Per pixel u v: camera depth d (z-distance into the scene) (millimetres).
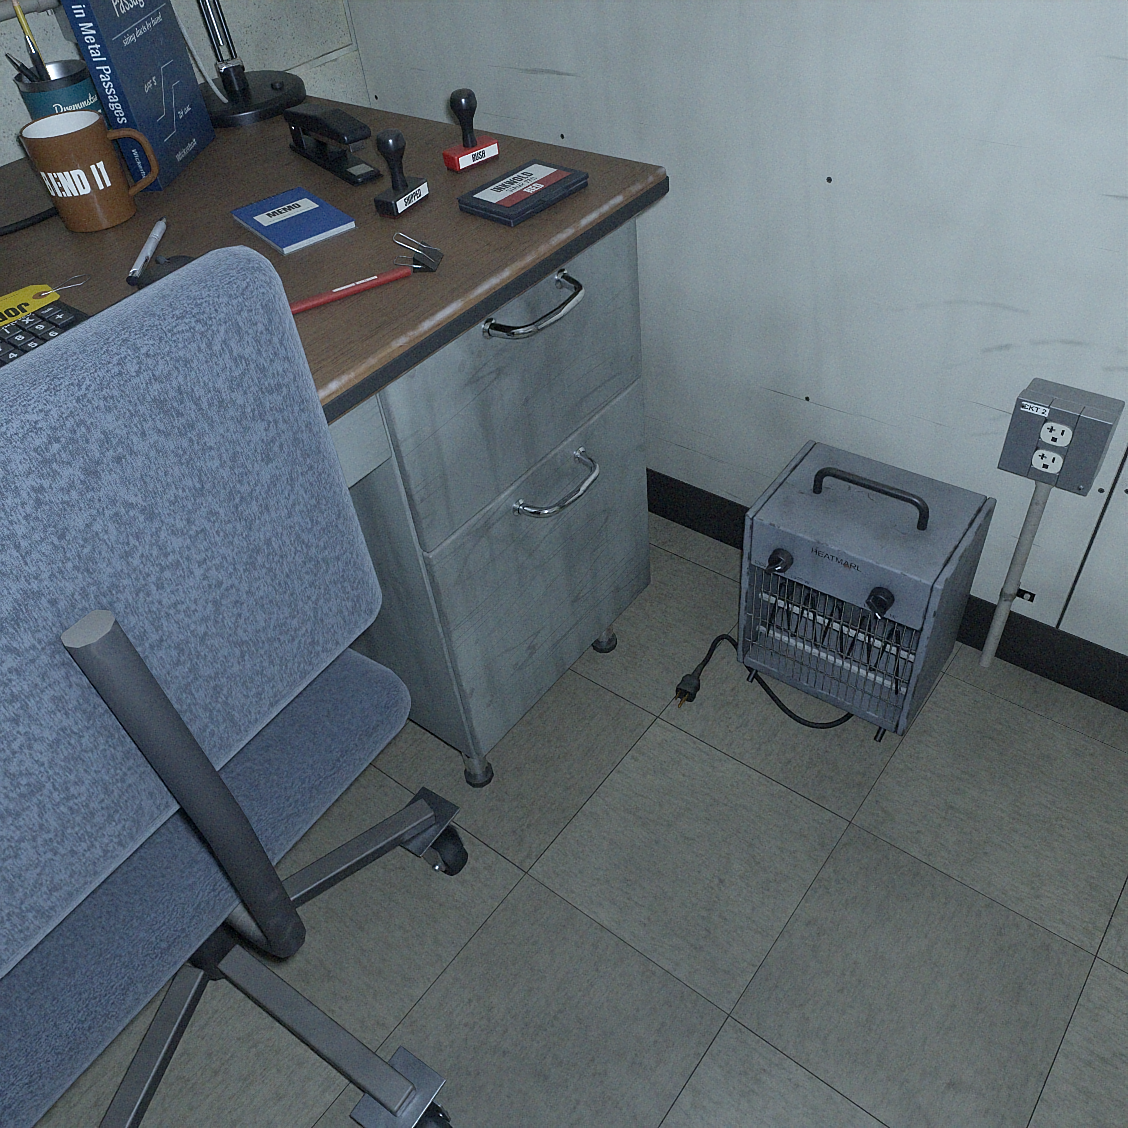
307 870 1131
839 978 1107
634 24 1176
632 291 1062
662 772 1330
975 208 1052
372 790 1354
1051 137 964
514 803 1317
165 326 482
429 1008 1126
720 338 1388
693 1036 1076
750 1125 1007
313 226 924
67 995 668
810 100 1095
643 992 1117
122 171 984
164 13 1047
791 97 1107
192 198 1026
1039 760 1288
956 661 1421
